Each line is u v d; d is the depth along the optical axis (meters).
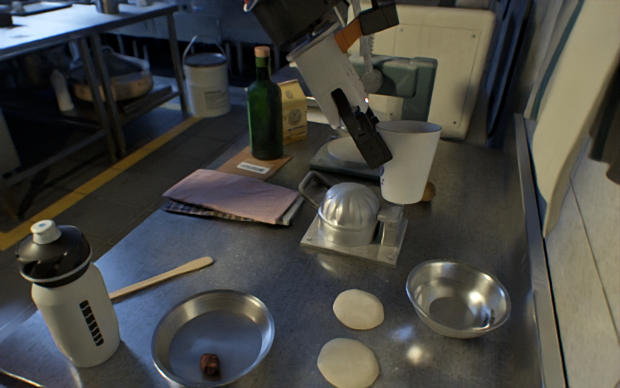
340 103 0.484
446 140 1.242
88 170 2.592
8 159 2.316
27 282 1.789
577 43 0.284
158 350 0.539
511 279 0.661
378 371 0.541
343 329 0.600
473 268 0.630
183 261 0.715
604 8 0.264
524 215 0.668
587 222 0.467
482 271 0.623
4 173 2.312
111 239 2.037
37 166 2.183
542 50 0.966
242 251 0.739
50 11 2.606
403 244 0.761
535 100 0.431
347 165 0.965
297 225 0.804
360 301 0.639
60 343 0.508
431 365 0.553
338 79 0.477
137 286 0.657
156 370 0.541
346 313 0.619
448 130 1.215
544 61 0.417
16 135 2.993
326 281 0.680
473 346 0.579
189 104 3.544
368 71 0.848
